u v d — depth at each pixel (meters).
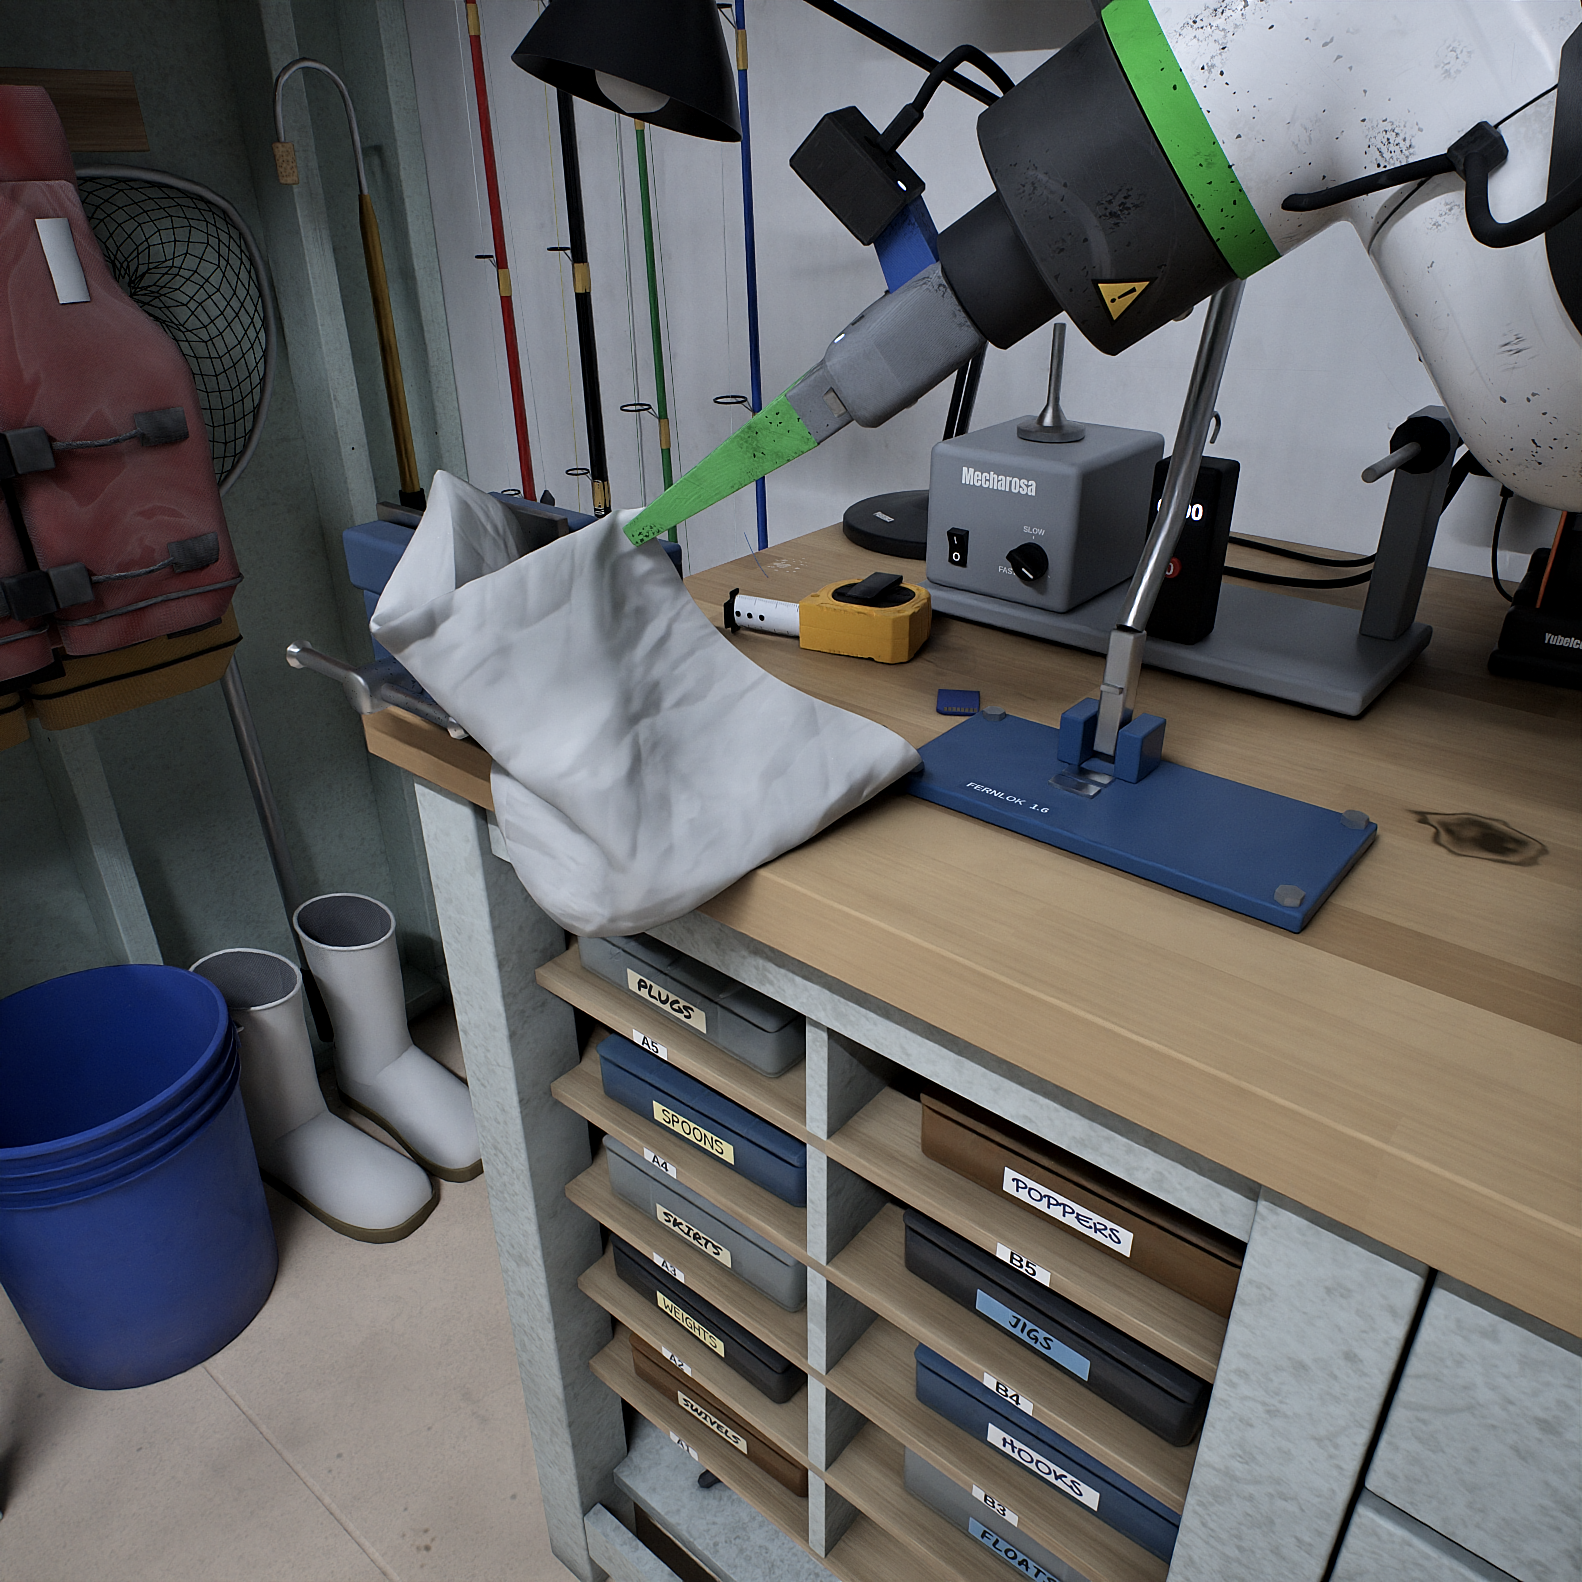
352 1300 1.418
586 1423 1.030
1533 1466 0.425
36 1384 1.326
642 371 1.371
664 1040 0.748
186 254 1.366
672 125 0.835
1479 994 0.459
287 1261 1.468
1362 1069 0.423
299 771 1.688
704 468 0.527
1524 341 0.342
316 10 1.407
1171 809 0.568
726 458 0.519
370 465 1.536
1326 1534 0.499
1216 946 0.488
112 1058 1.422
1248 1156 0.427
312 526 1.594
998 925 0.503
